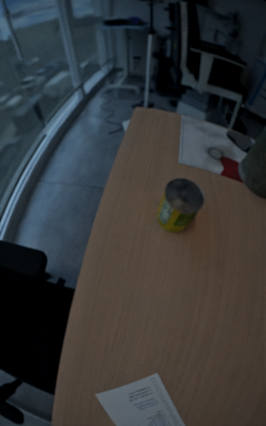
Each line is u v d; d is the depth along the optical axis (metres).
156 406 0.295
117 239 0.388
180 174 0.428
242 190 0.418
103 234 0.392
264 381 0.289
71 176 1.300
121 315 0.350
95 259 0.379
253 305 0.345
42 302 0.615
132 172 0.430
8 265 0.471
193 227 0.392
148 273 0.370
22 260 0.474
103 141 1.389
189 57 0.559
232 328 0.335
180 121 0.487
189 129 0.474
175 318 0.346
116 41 1.282
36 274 0.464
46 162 1.351
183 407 0.291
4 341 0.579
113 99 1.587
